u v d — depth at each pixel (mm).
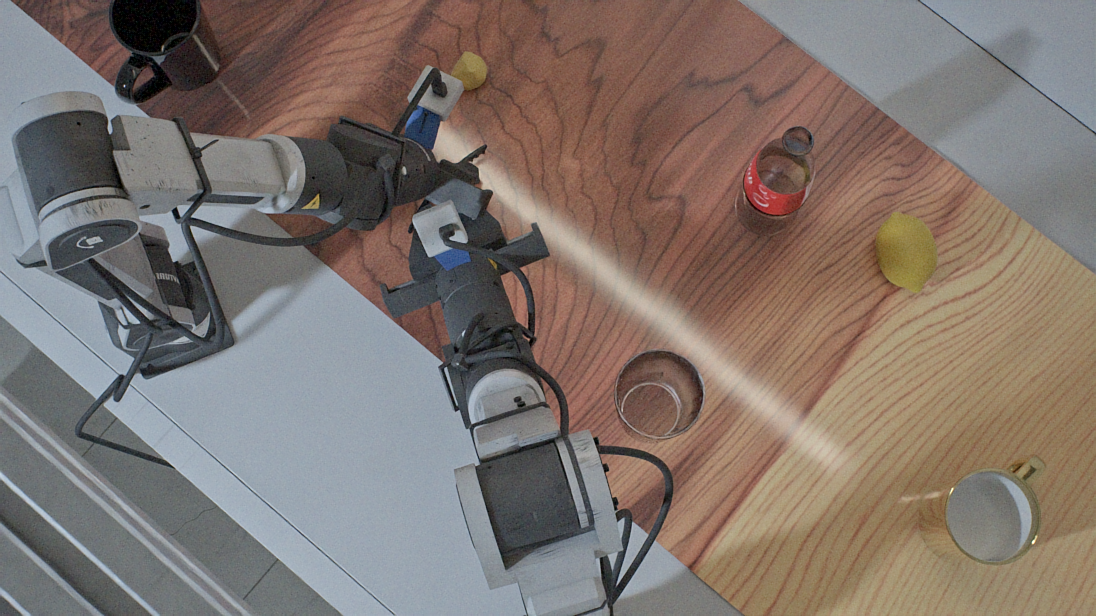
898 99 1333
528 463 870
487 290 1165
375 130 1098
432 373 1289
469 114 1330
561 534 881
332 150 1048
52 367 2121
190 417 1283
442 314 1295
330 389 1287
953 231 1306
